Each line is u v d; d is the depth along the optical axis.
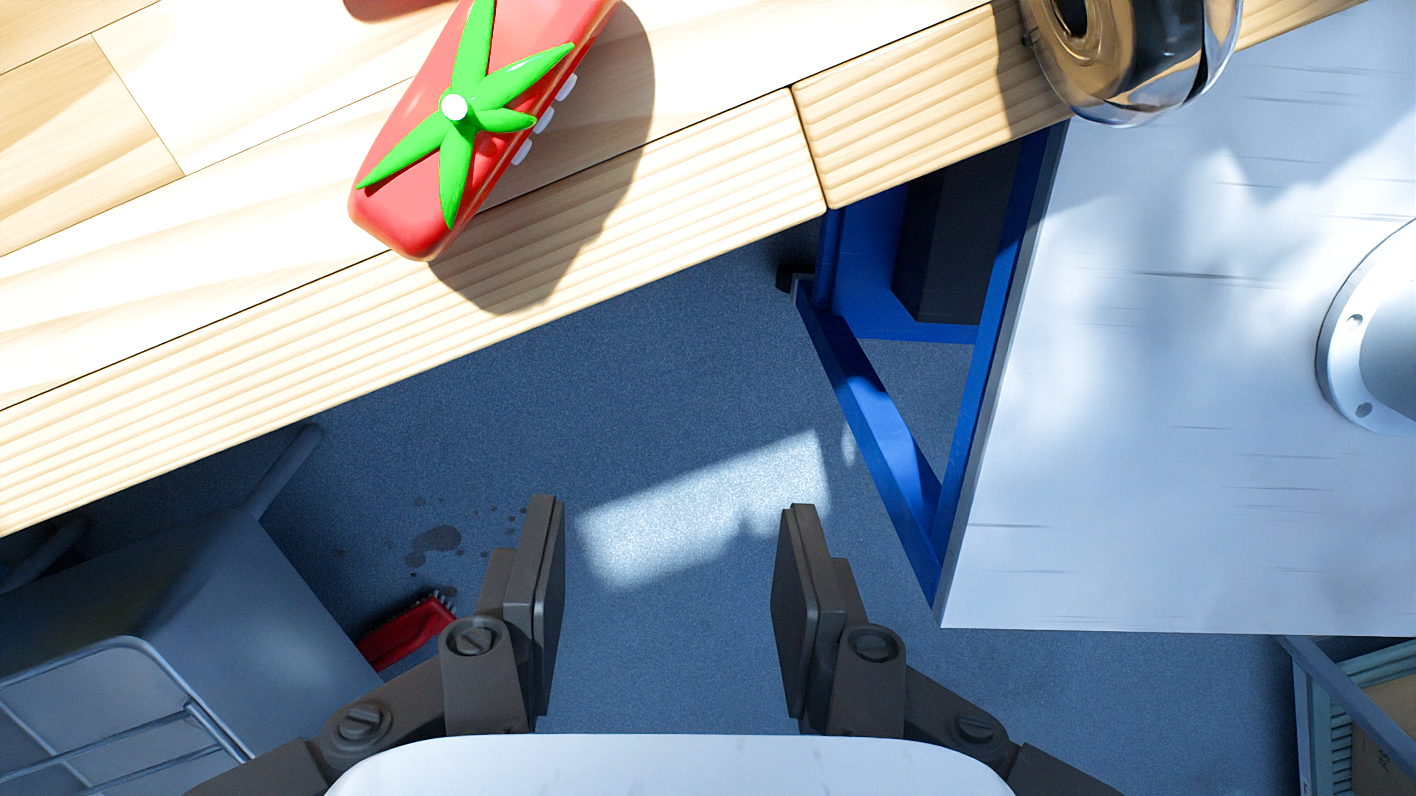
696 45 0.246
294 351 0.281
